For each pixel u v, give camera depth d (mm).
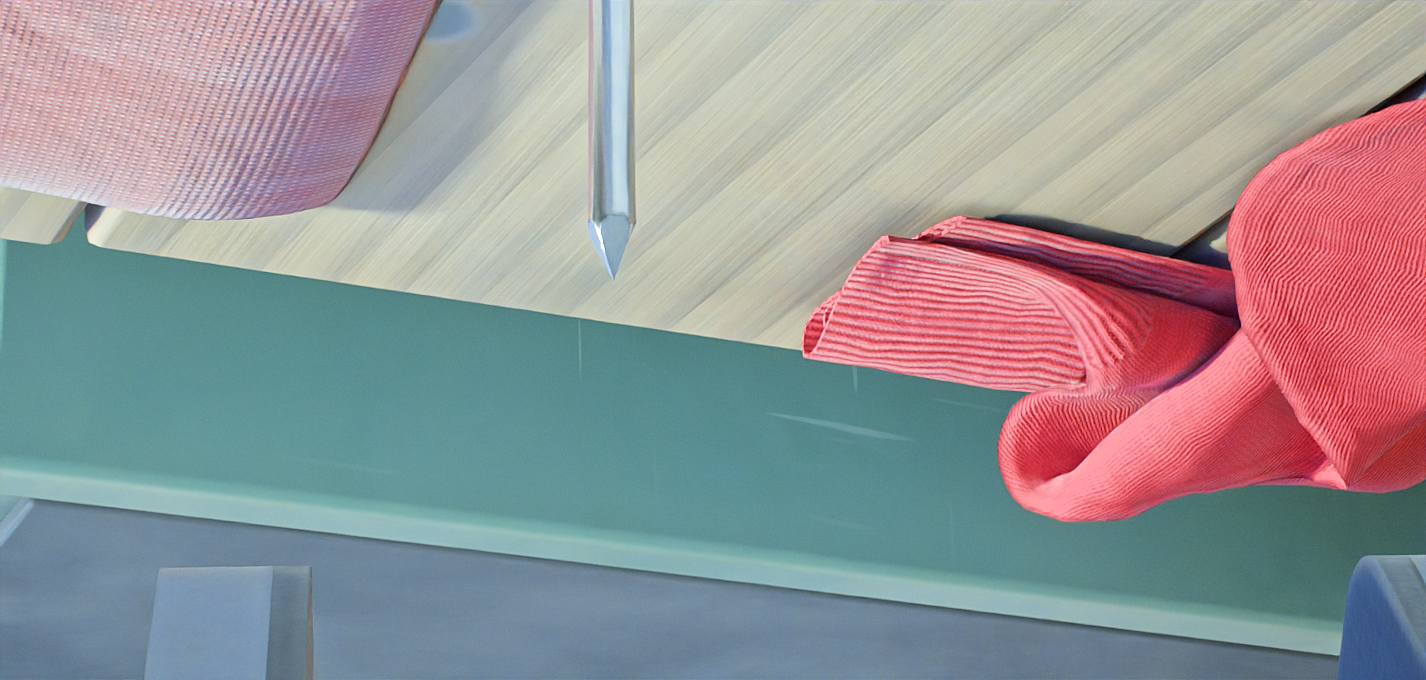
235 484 590
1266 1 474
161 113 484
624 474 618
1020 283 546
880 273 544
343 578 628
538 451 613
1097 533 652
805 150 515
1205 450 557
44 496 586
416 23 469
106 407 585
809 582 633
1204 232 551
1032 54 488
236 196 509
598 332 626
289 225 537
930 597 642
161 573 162
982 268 541
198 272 600
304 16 459
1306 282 539
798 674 685
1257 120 508
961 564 639
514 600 641
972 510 643
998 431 651
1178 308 554
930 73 493
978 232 536
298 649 156
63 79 478
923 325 557
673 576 631
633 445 621
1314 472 572
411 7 463
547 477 612
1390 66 493
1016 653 674
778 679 688
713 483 624
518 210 533
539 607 645
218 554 615
